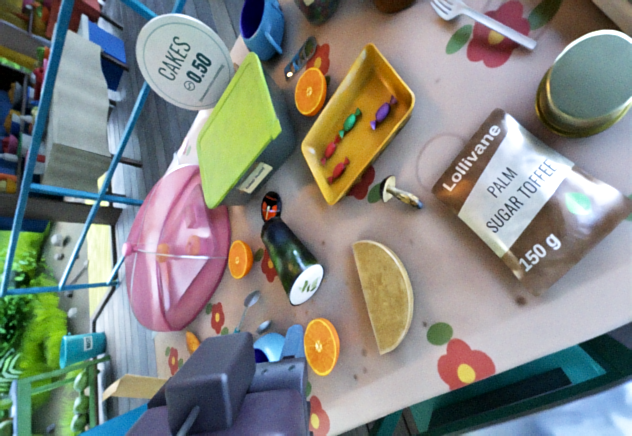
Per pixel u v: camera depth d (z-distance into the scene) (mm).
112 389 553
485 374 294
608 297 243
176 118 2642
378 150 360
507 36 299
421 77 363
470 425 436
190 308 708
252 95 464
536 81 287
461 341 309
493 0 318
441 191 321
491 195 279
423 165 351
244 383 128
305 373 145
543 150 263
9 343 5850
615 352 391
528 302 276
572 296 257
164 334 785
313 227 463
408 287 328
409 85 372
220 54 560
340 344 411
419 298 341
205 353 130
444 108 341
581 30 268
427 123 353
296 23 531
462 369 307
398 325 328
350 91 422
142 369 2652
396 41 391
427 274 337
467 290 309
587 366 619
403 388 346
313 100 444
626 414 320
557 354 652
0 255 6911
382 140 387
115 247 3439
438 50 352
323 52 480
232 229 619
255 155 444
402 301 327
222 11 2219
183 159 804
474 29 328
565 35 276
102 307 3516
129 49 3710
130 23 3759
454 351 313
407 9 384
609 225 237
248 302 528
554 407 362
